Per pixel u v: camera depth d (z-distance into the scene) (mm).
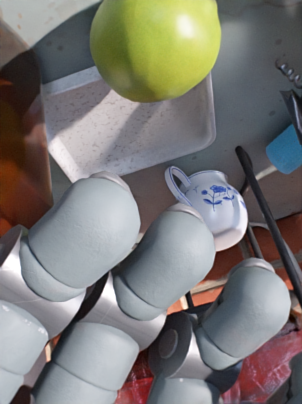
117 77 177
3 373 59
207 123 301
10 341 59
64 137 279
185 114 291
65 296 65
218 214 326
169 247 71
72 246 59
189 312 241
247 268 79
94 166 319
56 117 260
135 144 307
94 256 61
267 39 249
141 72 169
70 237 59
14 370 60
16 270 62
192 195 342
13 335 60
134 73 170
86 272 62
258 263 80
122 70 171
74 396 70
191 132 312
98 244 60
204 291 512
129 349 77
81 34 213
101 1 198
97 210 59
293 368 73
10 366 59
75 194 61
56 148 280
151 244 73
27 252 62
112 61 172
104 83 245
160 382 78
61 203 62
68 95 245
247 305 72
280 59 269
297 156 329
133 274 74
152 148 317
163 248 71
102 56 176
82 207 59
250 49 254
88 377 71
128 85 178
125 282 75
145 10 156
